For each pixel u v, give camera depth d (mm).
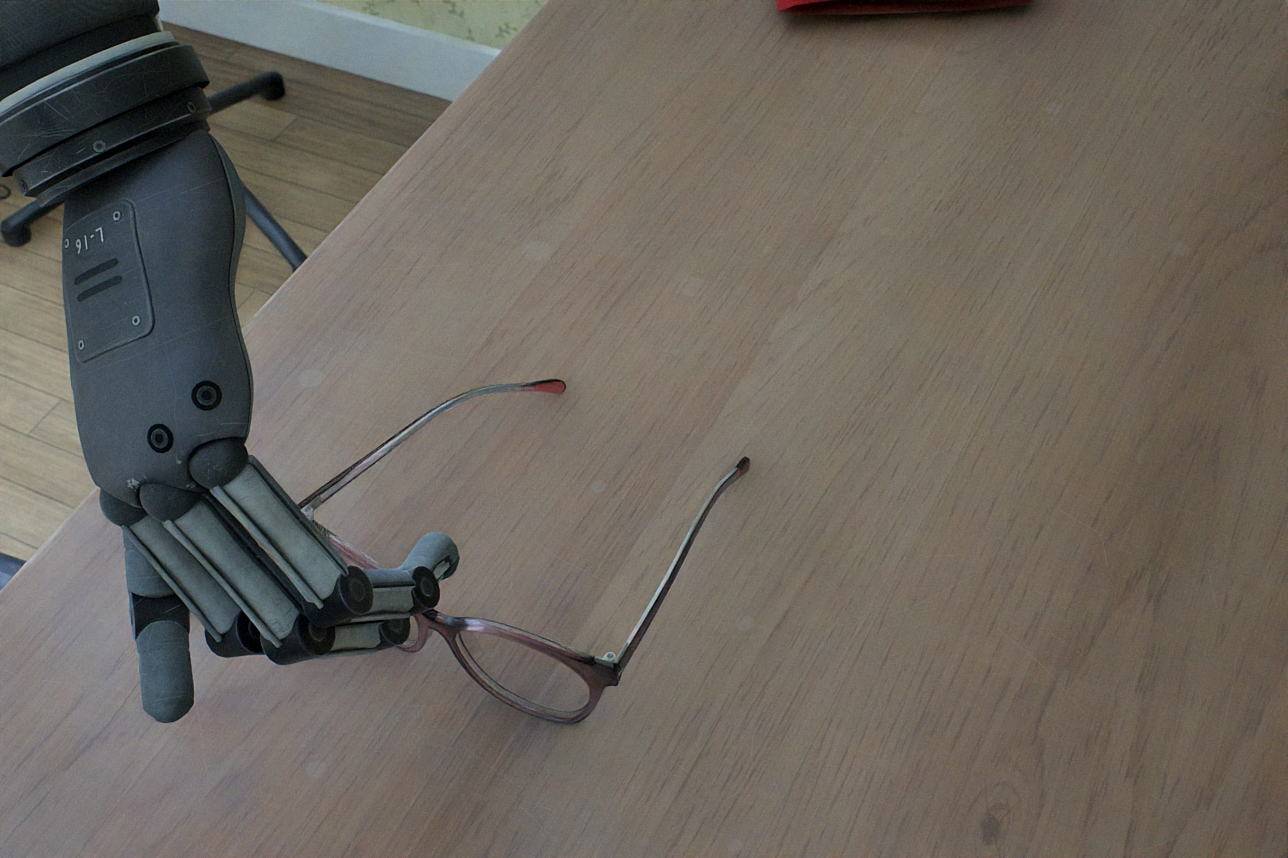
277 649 504
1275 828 551
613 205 781
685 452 676
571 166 802
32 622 634
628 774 578
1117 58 840
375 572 508
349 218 784
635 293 740
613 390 701
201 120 489
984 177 782
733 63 852
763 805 567
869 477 663
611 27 878
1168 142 794
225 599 509
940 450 670
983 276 737
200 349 467
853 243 756
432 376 712
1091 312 719
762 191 783
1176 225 754
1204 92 818
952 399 689
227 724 599
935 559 634
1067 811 560
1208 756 571
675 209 777
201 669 616
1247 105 810
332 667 614
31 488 1705
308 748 591
